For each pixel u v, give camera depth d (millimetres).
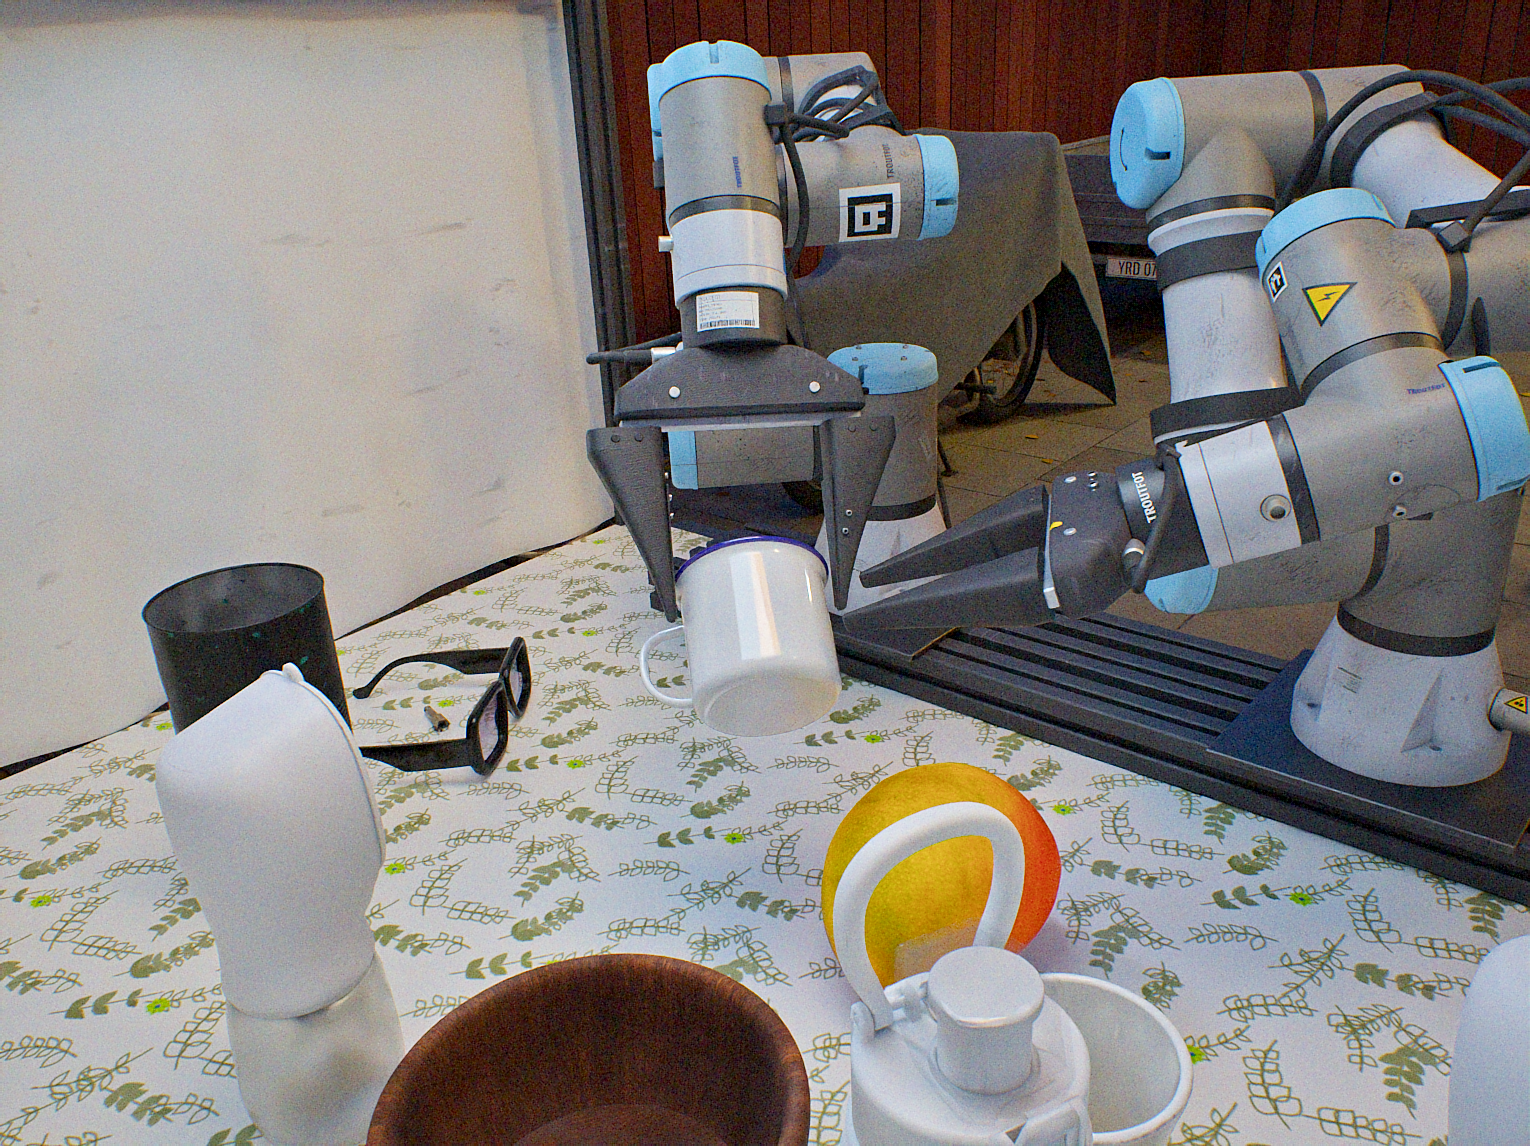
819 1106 641
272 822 544
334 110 1070
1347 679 808
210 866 548
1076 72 6132
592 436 681
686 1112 635
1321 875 791
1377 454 562
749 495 4071
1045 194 3876
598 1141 622
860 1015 358
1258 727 865
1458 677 779
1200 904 771
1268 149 759
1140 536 599
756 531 1267
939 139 797
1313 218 613
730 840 853
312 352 1095
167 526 1041
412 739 996
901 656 991
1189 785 877
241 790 536
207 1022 718
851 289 3531
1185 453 599
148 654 1050
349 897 588
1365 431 565
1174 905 771
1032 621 587
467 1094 608
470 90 1161
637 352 699
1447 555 750
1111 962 728
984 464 4241
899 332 3680
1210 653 986
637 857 840
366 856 587
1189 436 756
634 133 4044
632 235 4133
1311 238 610
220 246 1010
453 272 1197
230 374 1041
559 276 1290
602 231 1264
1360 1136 611
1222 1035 673
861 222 795
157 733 1024
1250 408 738
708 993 619
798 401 698
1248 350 754
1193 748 865
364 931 613
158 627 770
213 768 538
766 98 712
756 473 1011
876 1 4838
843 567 706
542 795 914
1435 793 785
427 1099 583
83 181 934
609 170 1255
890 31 4943
